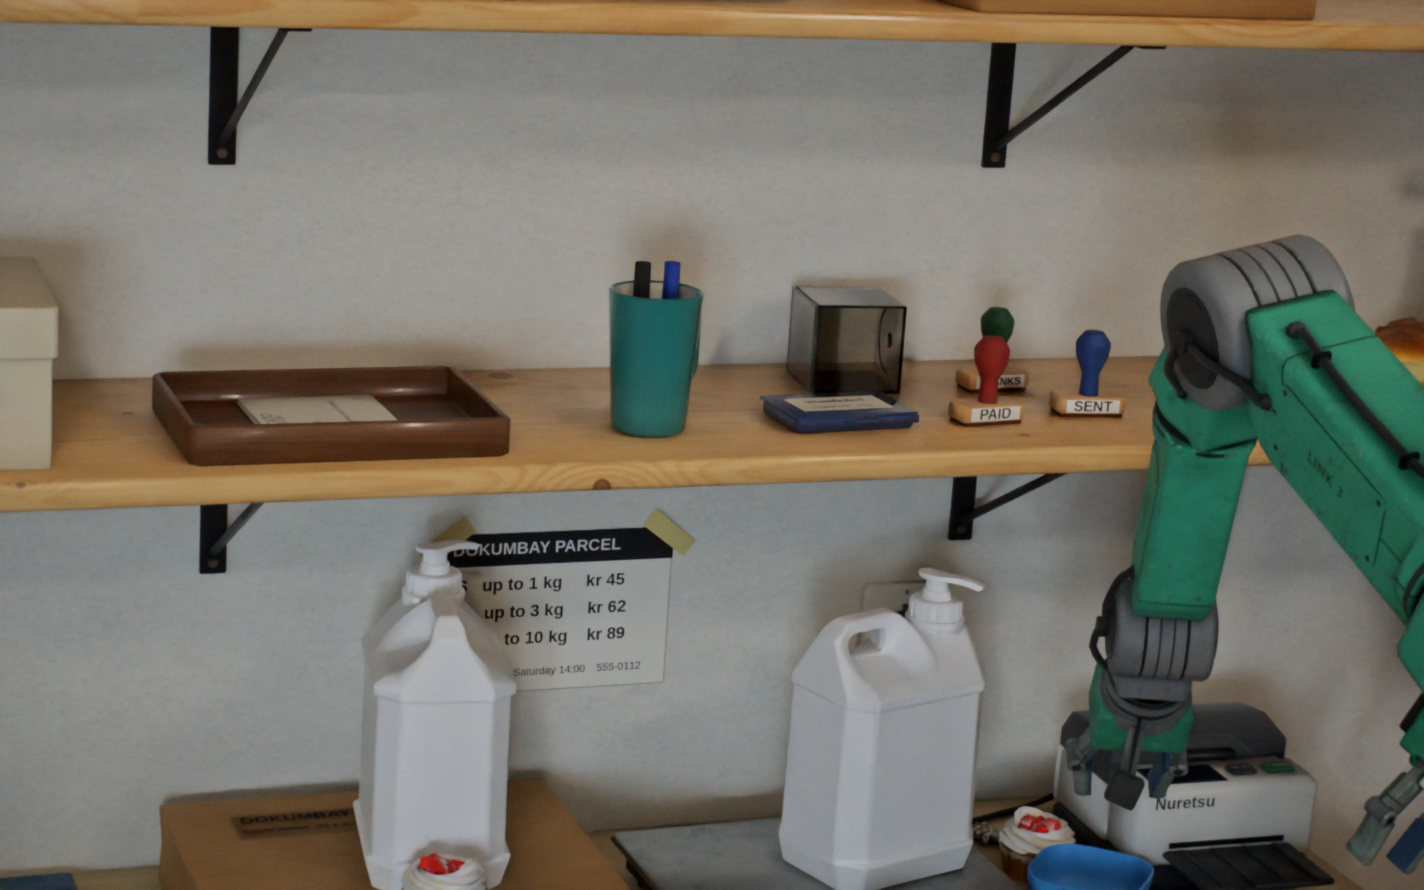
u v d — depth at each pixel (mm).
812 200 2484
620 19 2067
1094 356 2375
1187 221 2617
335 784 2474
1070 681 2704
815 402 2317
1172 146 2592
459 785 2225
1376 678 2826
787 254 2490
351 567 2428
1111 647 2093
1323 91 2631
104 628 2367
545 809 2432
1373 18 2329
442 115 2352
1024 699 2692
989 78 2507
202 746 2424
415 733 2207
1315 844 2853
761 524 2549
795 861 2413
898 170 2505
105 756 2396
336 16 1996
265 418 2181
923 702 2353
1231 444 1917
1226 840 2504
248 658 2417
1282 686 2789
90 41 2239
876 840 2363
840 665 2334
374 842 2241
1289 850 2507
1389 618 2812
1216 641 2076
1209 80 2587
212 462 2075
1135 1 2215
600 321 2446
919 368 2525
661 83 2409
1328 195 2662
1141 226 2602
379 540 2430
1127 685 2126
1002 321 2438
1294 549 2752
